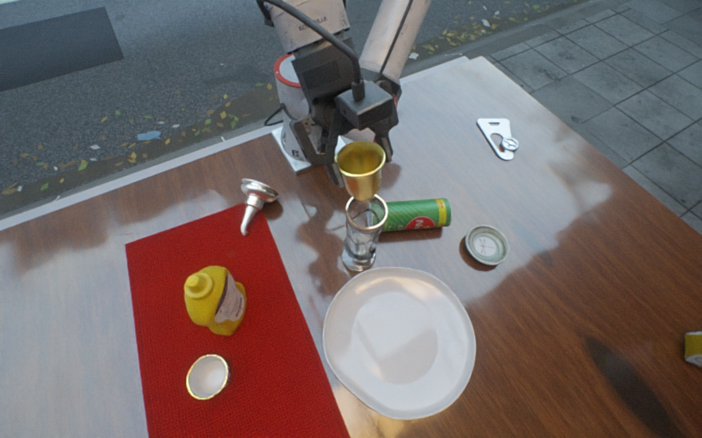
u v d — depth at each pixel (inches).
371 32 23.96
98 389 21.05
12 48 99.80
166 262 25.58
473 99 37.26
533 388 22.01
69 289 24.33
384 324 23.57
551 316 24.60
